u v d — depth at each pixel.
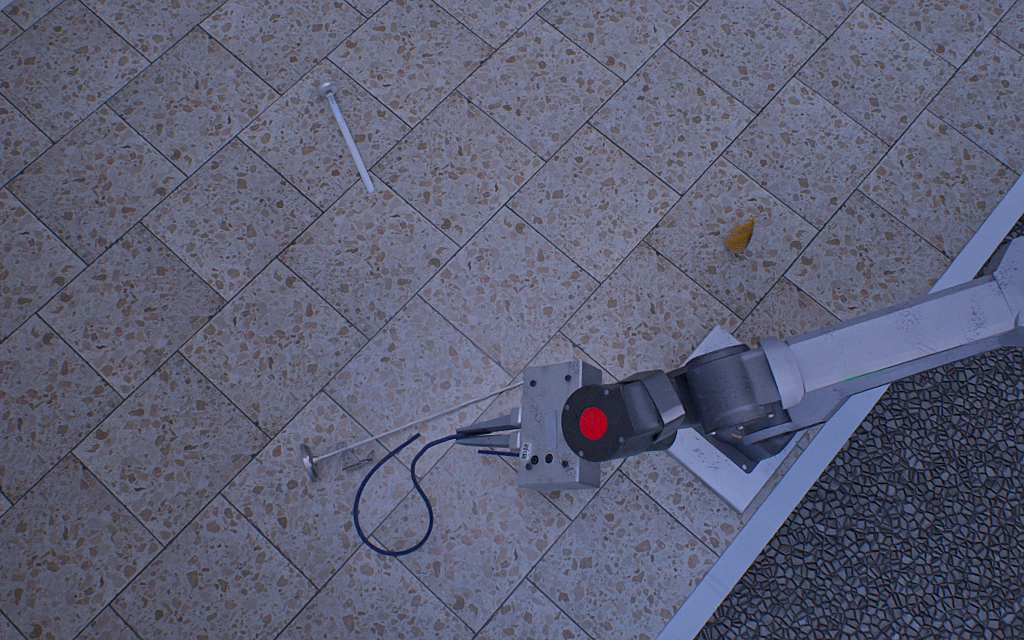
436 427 0.903
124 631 0.835
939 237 0.985
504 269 0.958
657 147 1.009
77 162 0.980
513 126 1.011
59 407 0.897
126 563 0.854
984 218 0.994
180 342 0.922
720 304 0.953
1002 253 0.589
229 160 0.987
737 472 0.884
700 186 0.995
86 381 0.906
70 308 0.929
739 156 1.008
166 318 0.929
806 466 0.906
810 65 1.048
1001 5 1.083
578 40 1.049
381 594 0.852
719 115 1.024
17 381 0.904
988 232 0.993
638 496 0.888
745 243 0.927
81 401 0.900
